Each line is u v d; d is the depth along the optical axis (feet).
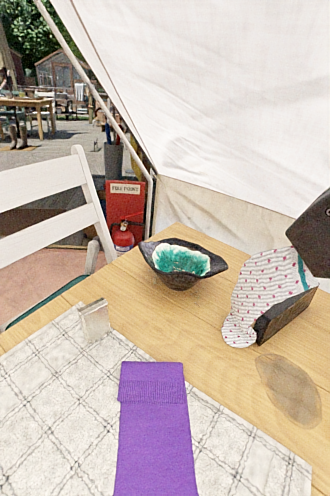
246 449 0.736
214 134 2.159
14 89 19.909
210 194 4.022
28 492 0.589
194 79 1.551
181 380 0.921
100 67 1.999
